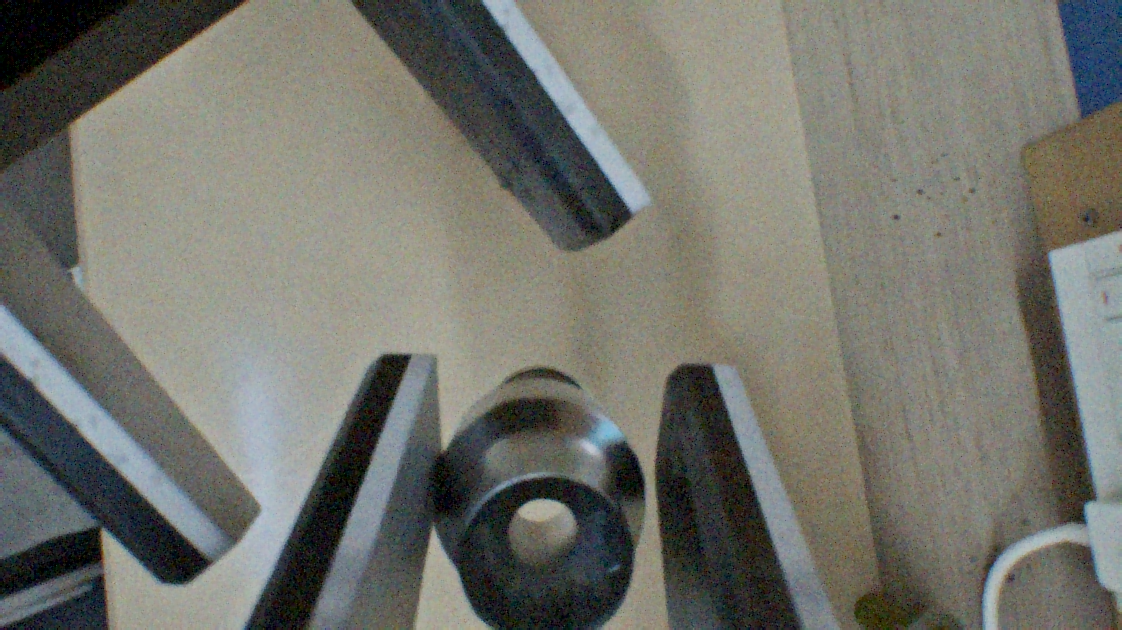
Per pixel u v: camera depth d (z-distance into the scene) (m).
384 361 0.103
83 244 0.395
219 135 0.406
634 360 0.413
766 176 0.430
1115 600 0.417
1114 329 0.336
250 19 0.414
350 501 0.077
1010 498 0.424
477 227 0.413
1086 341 0.353
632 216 0.098
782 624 0.065
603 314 0.414
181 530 0.086
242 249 0.401
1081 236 0.409
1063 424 0.431
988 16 0.454
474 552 0.090
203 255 0.399
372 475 0.081
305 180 0.407
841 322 0.426
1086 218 0.401
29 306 0.086
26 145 0.115
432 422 0.104
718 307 0.420
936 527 0.419
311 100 0.412
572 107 0.094
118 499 0.084
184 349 0.393
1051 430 0.430
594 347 0.411
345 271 0.404
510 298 0.410
